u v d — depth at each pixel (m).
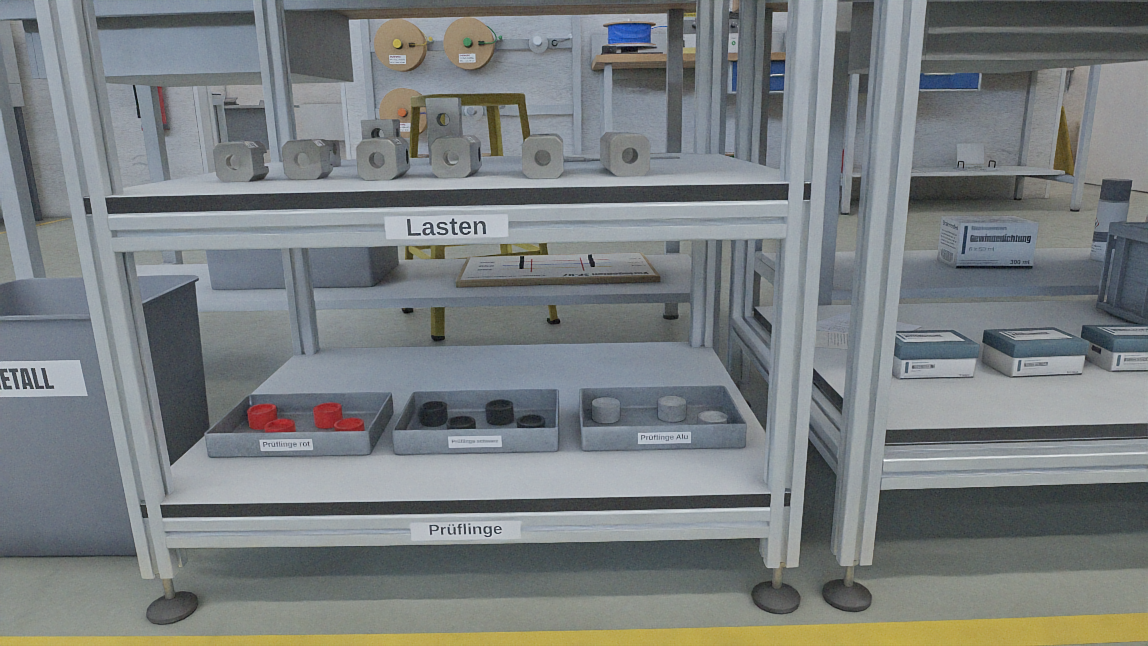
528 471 0.958
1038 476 0.888
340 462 0.991
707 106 1.344
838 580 0.960
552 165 0.884
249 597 0.975
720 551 1.061
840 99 1.513
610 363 1.364
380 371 1.343
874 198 0.800
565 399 1.197
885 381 0.855
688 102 4.907
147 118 2.087
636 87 4.880
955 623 0.899
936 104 4.922
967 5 1.533
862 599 0.930
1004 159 5.019
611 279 1.714
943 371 1.077
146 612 0.933
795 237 0.810
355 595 0.977
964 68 1.886
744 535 0.905
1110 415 0.940
